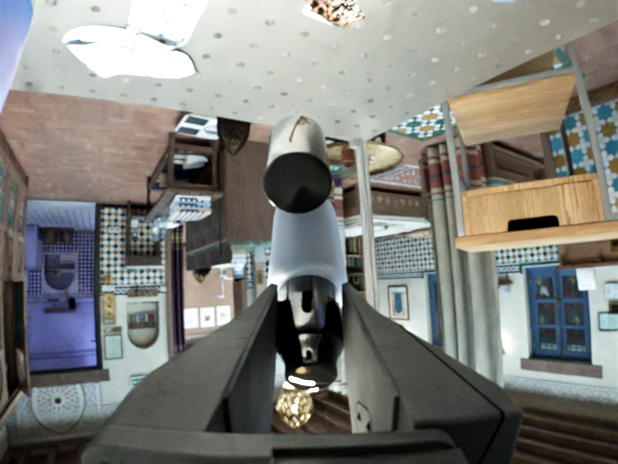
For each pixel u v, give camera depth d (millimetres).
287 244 144
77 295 6062
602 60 1594
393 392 63
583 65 1661
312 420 4750
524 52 474
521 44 452
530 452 3201
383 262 6429
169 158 2352
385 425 68
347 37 444
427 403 59
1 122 1871
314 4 373
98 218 4188
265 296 115
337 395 5481
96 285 4076
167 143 2566
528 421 3849
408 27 425
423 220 4637
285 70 516
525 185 1052
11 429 3268
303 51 471
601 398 3326
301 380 106
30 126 1996
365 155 816
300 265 132
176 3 341
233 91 566
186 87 539
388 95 609
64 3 322
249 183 2595
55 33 366
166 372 69
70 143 2353
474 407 57
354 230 4476
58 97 1726
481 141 1567
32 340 5543
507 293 4432
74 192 3628
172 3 340
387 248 6353
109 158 2742
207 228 2857
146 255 4248
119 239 4320
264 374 98
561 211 991
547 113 1257
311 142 136
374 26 423
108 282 4135
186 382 65
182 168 2727
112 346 4082
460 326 2644
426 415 55
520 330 4249
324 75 536
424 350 78
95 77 476
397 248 6146
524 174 3254
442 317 2891
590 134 958
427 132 2649
